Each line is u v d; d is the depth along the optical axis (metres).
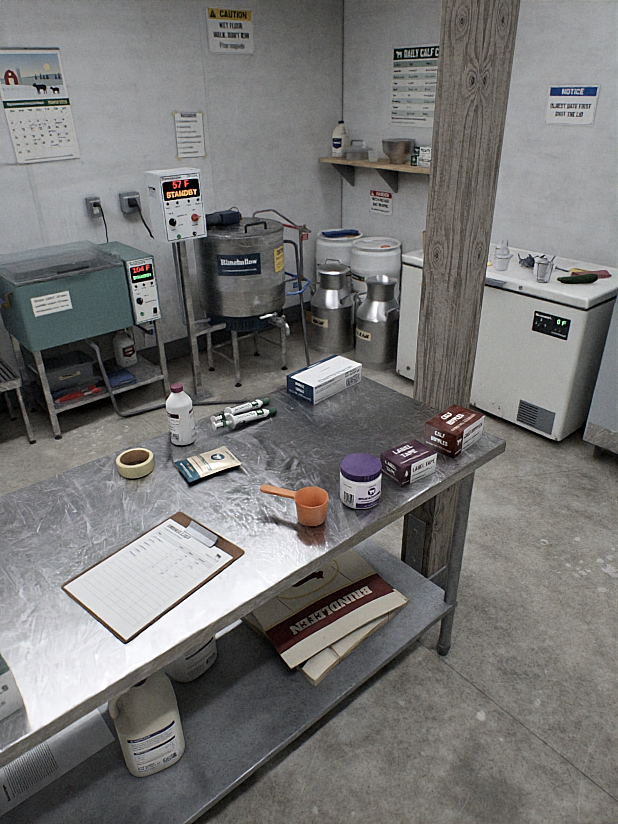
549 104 3.418
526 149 3.614
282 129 4.344
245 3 3.829
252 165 4.289
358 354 4.288
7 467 3.211
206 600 1.182
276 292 3.830
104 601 1.177
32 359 3.759
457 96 1.548
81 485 1.530
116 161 3.659
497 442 1.681
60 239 3.609
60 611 1.162
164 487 1.517
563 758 1.789
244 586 1.213
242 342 4.720
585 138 3.334
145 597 1.185
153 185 3.186
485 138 1.583
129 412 3.657
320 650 1.752
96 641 1.098
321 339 4.471
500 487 2.985
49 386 3.541
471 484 1.751
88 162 3.555
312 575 2.010
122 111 3.577
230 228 3.725
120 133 3.615
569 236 3.586
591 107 3.252
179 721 1.506
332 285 4.315
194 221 3.347
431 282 1.815
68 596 1.196
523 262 3.416
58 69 3.275
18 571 1.260
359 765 1.778
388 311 4.034
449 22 1.499
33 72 3.203
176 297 4.272
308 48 4.244
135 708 1.416
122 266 3.323
